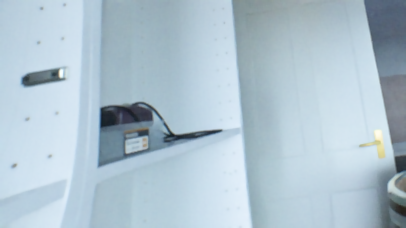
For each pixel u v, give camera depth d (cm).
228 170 96.7
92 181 43.8
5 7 47.9
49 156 42.4
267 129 192.4
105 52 97.2
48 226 40.3
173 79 105.0
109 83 96.6
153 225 95.5
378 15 505.4
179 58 106.4
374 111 187.7
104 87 94.4
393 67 731.2
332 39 201.1
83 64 45.1
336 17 204.1
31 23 46.9
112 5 103.7
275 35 205.2
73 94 43.7
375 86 190.9
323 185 181.3
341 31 201.7
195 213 94.9
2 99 44.6
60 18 46.6
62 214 40.4
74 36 45.7
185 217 95.0
